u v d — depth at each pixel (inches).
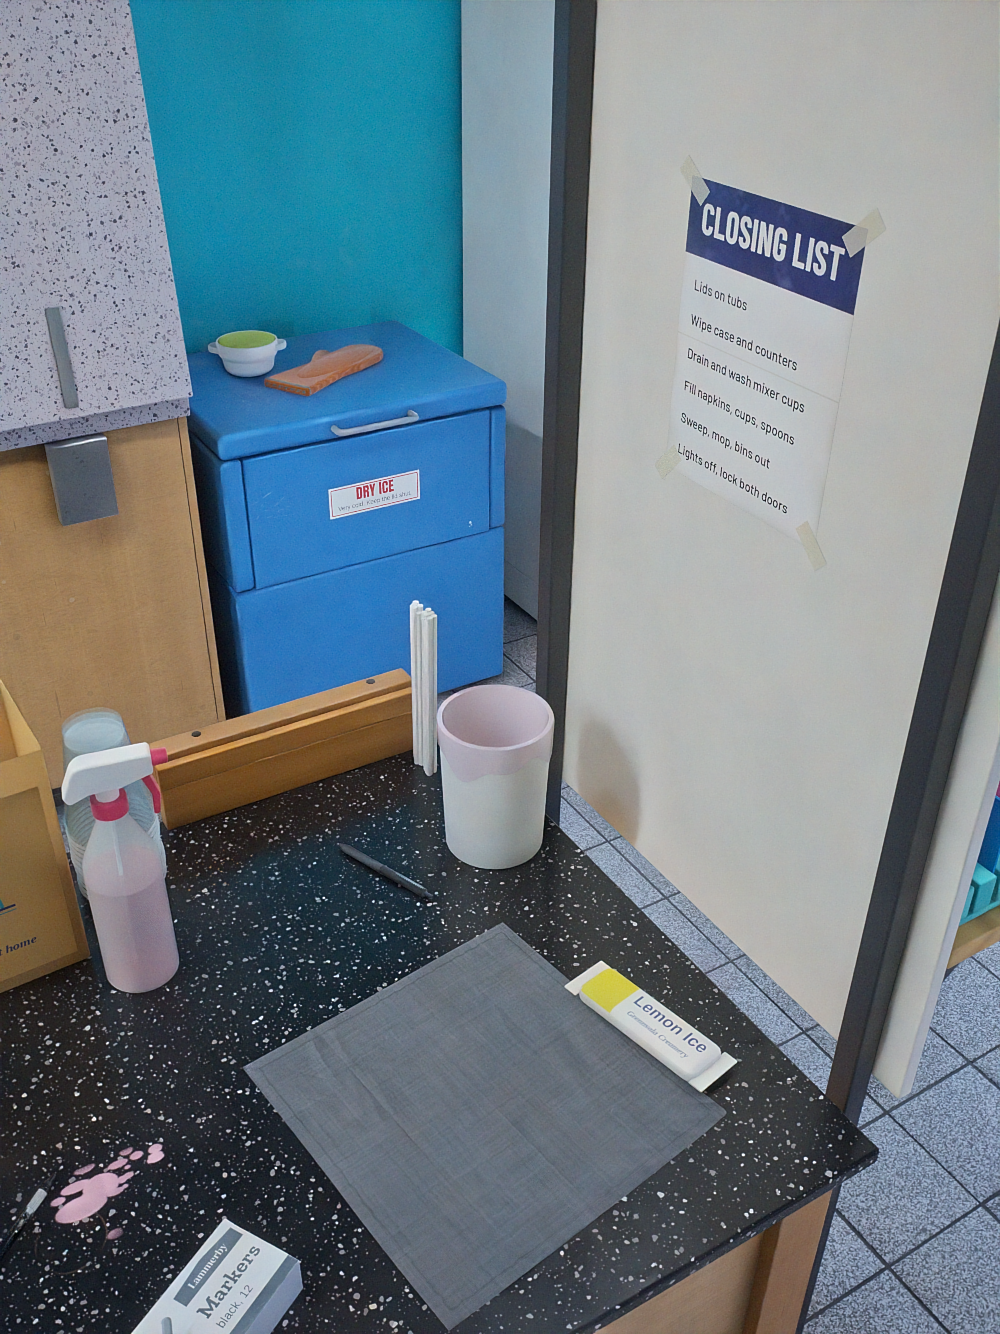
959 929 44.65
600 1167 42.92
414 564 113.30
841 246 38.29
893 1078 47.20
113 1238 40.47
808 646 44.79
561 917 53.49
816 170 38.32
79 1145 43.49
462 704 56.02
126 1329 37.86
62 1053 46.95
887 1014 46.49
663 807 56.42
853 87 36.20
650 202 45.66
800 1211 45.50
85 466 90.54
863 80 35.81
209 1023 48.30
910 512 38.85
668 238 45.34
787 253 40.36
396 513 109.66
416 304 127.92
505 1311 38.51
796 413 42.05
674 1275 39.67
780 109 38.90
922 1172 77.84
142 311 87.92
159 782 56.64
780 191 39.88
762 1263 47.17
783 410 42.56
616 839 105.28
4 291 82.84
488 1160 43.13
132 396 89.61
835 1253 73.13
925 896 42.97
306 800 60.18
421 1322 38.19
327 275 121.41
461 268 128.65
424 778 61.75
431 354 115.18
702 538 48.50
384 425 102.79
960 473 36.73
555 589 57.70
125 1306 38.49
